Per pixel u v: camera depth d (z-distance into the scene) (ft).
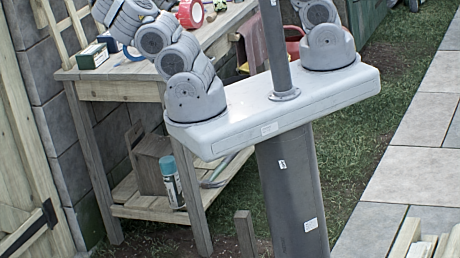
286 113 6.734
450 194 10.112
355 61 7.289
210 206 10.862
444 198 10.056
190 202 9.527
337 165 11.254
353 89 6.990
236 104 6.899
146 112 11.614
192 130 6.602
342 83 6.941
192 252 10.035
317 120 12.791
